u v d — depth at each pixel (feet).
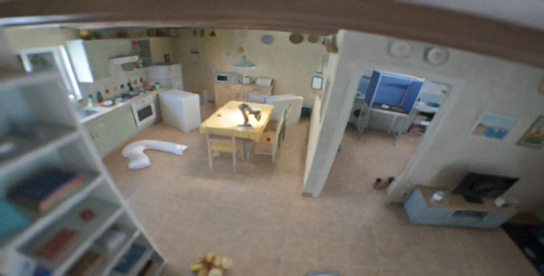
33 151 2.160
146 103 12.891
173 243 6.704
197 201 8.724
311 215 8.582
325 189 10.155
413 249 7.075
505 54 4.230
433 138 6.984
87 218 3.441
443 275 6.038
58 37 7.936
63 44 8.262
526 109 5.750
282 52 16.158
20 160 1.994
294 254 6.816
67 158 3.262
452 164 7.560
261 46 16.058
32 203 2.362
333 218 8.484
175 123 14.260
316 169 8.643
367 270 6.295
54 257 2.641
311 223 8.183
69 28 7.844
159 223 7.401
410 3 2.146
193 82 18.750
